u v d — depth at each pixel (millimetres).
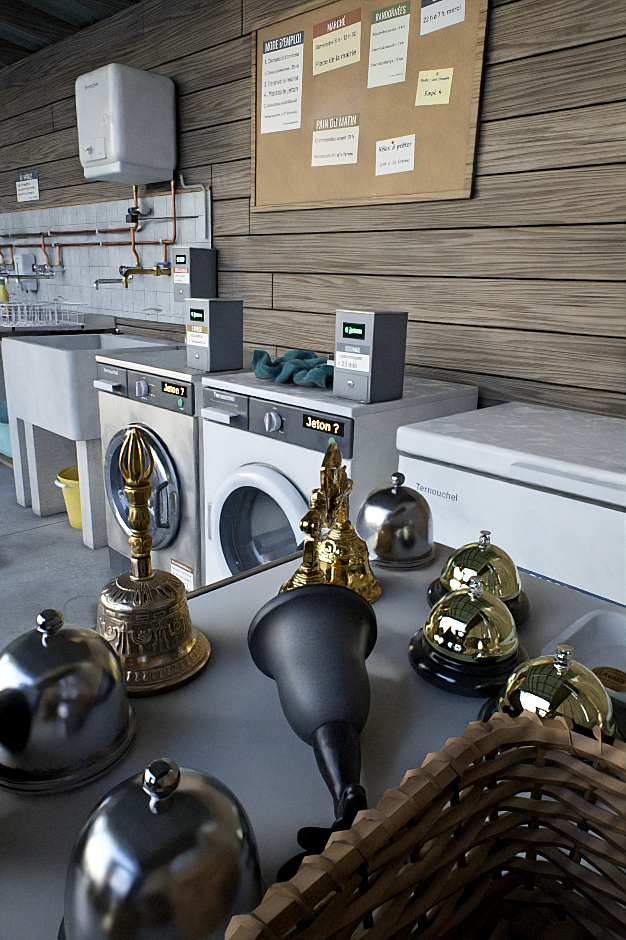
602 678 441
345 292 2293
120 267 3077
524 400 1892
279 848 309
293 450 1715
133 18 2920
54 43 3442
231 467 1918
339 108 2151
